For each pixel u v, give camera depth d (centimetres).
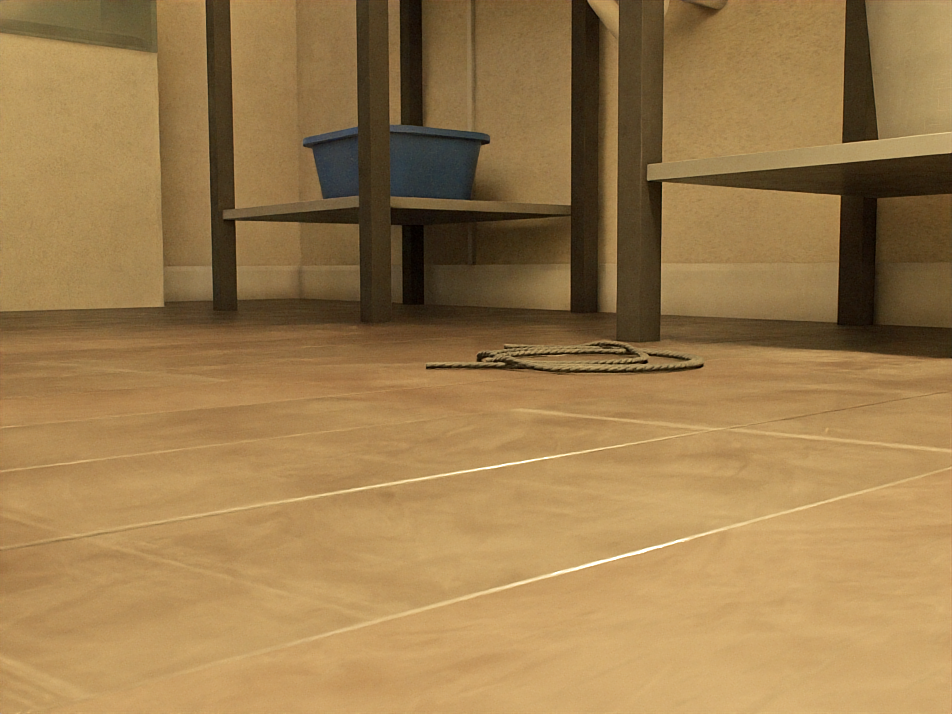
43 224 228.5
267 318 188.1
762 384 80.7
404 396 74.7
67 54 229.5
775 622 26.9
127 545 34.9
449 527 37.1
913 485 43.5
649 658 24.5
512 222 232.3
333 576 31.3
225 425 60.8
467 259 246.1
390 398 73.6
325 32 292.0
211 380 85.0
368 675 23.5
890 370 91.0
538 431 58.1
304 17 300.9
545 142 222.2
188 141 286.2
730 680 23.2
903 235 159.1
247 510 39.8
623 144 125.5
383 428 59.4
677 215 194.4
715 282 186.5
